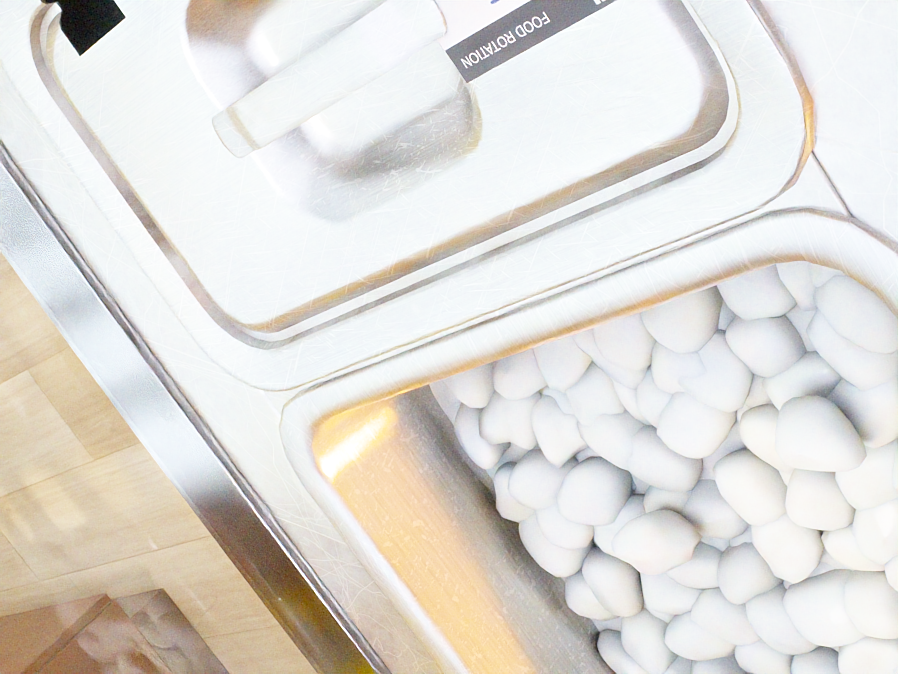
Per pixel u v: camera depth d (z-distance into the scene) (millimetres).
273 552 606
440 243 455
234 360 549
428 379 495
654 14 368
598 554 573
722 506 522
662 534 518
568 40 387
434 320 476
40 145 552
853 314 437
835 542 496
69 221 568
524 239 439
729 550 535
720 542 541
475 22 401
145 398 597
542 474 561
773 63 357
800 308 466
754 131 370
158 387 587
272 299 516
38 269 591
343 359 512
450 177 438
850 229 371
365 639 612
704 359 486
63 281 585
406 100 456
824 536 504
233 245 512
